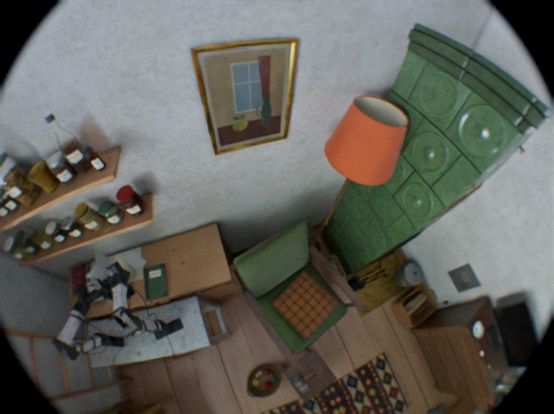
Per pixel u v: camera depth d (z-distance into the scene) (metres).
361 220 1.426
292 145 1.004
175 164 0.814
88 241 0.716
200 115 0.676
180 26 0.400
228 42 0.488
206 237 1.263
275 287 1.470
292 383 1.173
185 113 0.643
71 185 0.507
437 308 1.615
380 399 1.250
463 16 0.511
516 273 0.803
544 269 0.586
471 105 0.484
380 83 0.825
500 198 0.890
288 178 1.240
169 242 1.228
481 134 0.483
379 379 1.362
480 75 0.386
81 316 0.675
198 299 1.137
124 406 0.972
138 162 0.718
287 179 1.245
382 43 0.631
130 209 0.737
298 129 0.924
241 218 1.434
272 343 1.575
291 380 1.186
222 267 1.163
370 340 1.580
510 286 0.847
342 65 0.689
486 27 0.542
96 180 0.520
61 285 1.064
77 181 0.517
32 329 0.628
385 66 0.741
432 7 0.483
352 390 1.324
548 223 0.562
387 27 0.566
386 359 1.464
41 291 0.837
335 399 1.286
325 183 1.473
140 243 1.190
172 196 0.969
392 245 1.161
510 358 0.639
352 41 0.602
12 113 0.285
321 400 1.286
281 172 1.162
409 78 0.690
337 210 1.732
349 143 0.765
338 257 1.942
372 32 0.580
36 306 0.741
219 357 1.479
